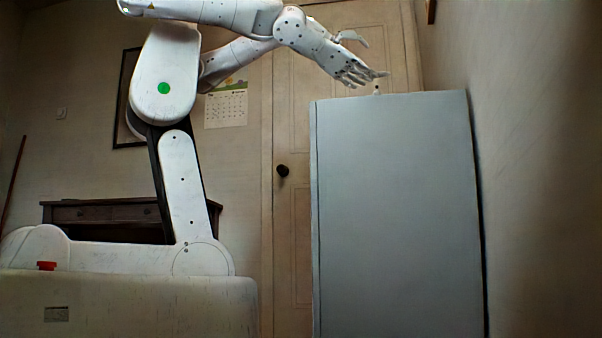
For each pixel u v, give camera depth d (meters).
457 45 1.295
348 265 1.111
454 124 1.130
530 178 0.679
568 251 0.520
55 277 0.808
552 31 0.525
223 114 2.881
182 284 0.844
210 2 1.030
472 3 1.007
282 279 2.580
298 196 2.665
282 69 2.860
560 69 0.514
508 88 0.775
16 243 0.880
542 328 0.619
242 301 0.859
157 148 1.083
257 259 2.643
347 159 1.168
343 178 1.160
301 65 2.839
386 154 1.150
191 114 2.933
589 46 0.421
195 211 1.073
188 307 0.832
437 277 1.061
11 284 0.800
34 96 3.268
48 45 3.351
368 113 1.182
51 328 0.767
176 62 1.097
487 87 0.949
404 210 1.111
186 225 1.059
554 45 0.524
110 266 0.945
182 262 1.004
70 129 3.120
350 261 1.112
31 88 3.293
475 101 1.100
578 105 0.468
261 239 2.647
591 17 0.405
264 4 1.054
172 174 1.072
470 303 1.031
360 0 2.856
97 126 3.073
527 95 0.665
